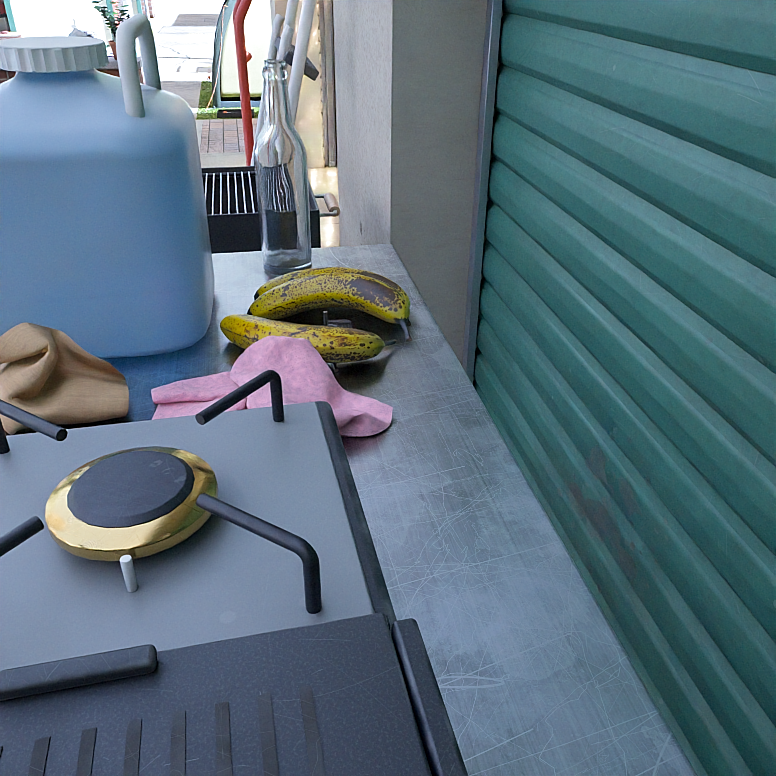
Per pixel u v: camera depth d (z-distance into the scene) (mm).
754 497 676
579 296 1011
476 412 655
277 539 356
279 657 306
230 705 287
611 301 913
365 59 1449
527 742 384
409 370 719
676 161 752
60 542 386
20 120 628
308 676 298
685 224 760
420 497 553
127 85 636
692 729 818
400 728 279
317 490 451
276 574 390
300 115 4311
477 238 1367
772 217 622
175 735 275
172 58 8659
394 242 1371
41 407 605
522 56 1122
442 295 1446
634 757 378
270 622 363
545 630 446
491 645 436
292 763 267
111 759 267
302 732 277
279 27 1835
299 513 432
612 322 931
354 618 324
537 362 1176
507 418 1340
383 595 386
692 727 818
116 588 381
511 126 1213
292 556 402
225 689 293
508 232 1253
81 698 289
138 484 410
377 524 526
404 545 508
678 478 801
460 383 699
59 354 658
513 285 1252
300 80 1594
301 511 434
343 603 373
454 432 628
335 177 4305
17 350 606
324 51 4215
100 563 396
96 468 423
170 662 303
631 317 867
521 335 1246
